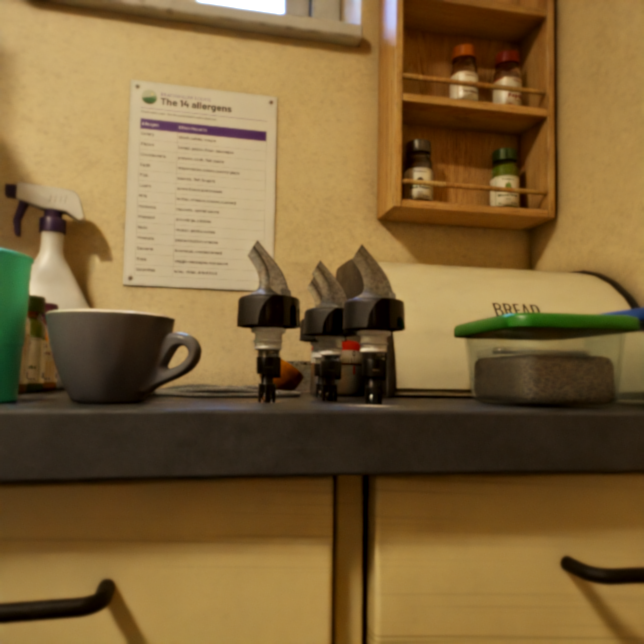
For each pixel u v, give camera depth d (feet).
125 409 1.162
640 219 2.588
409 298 2.328
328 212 3.160
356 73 3.255
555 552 1.412
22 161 2.863
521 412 1.333
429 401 1.830
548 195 3.124
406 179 2.972
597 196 2.862
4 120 2.861
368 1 3.302
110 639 1.198
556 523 1.419
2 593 1.165
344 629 1.341
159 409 1.175
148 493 1.234
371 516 1.363
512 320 1.486
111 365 1.305
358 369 2.223
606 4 2.865
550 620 1.396
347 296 2.718
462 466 1.291
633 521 1.461
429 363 2.207
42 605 1.079
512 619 1.377
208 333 2.980
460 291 2.412
